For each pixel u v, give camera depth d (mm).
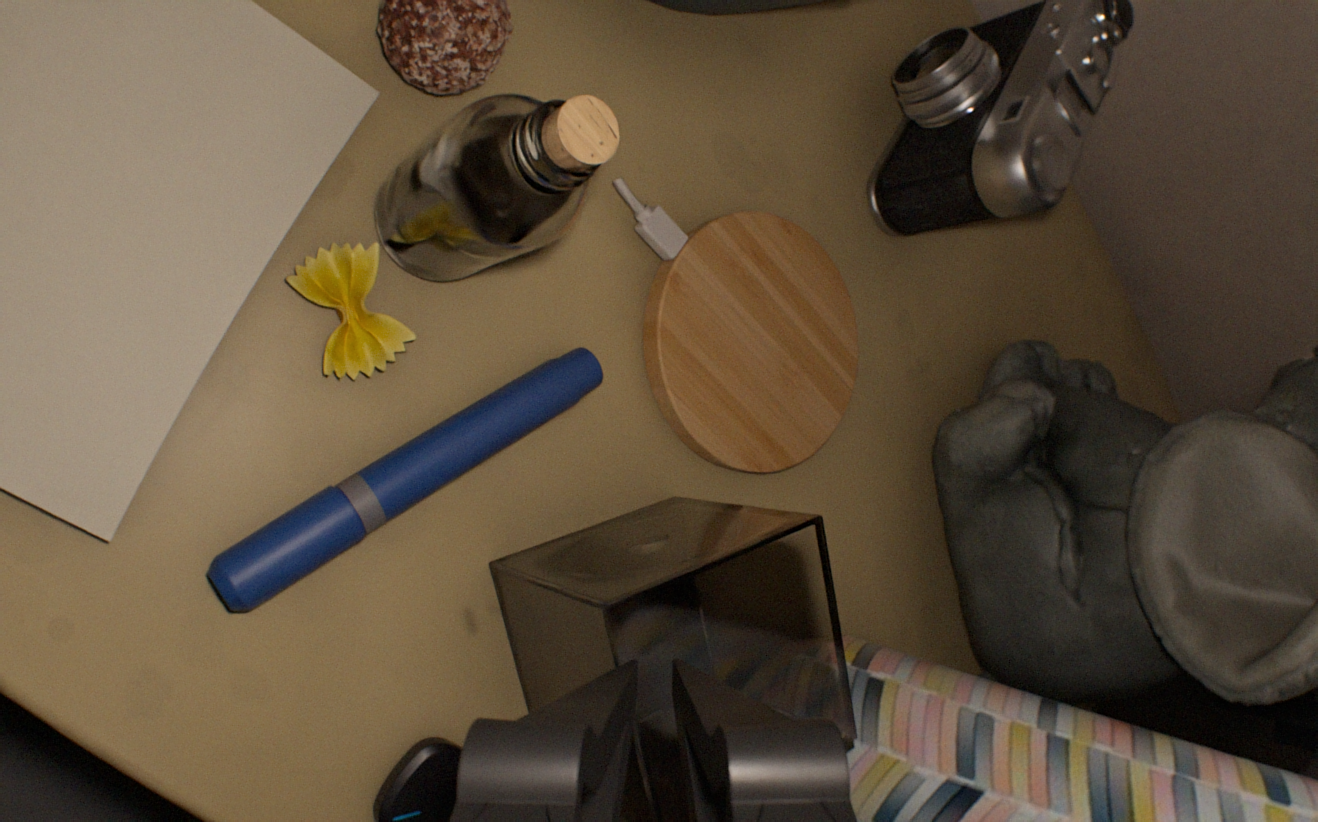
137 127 202
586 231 291
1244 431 287
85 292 197
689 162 315
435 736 266
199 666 224
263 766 234
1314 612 253
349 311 241
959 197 333
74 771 588
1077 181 496
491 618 276
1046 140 306
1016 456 358
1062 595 346
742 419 319
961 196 332
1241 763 208
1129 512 320
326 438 244
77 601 205
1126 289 539
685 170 314
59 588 202
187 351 212
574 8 284
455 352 266
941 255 401
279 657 237
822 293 341
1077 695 363
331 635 246
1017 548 356
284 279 235
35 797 569
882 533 382
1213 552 294
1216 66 383
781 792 132
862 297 370
